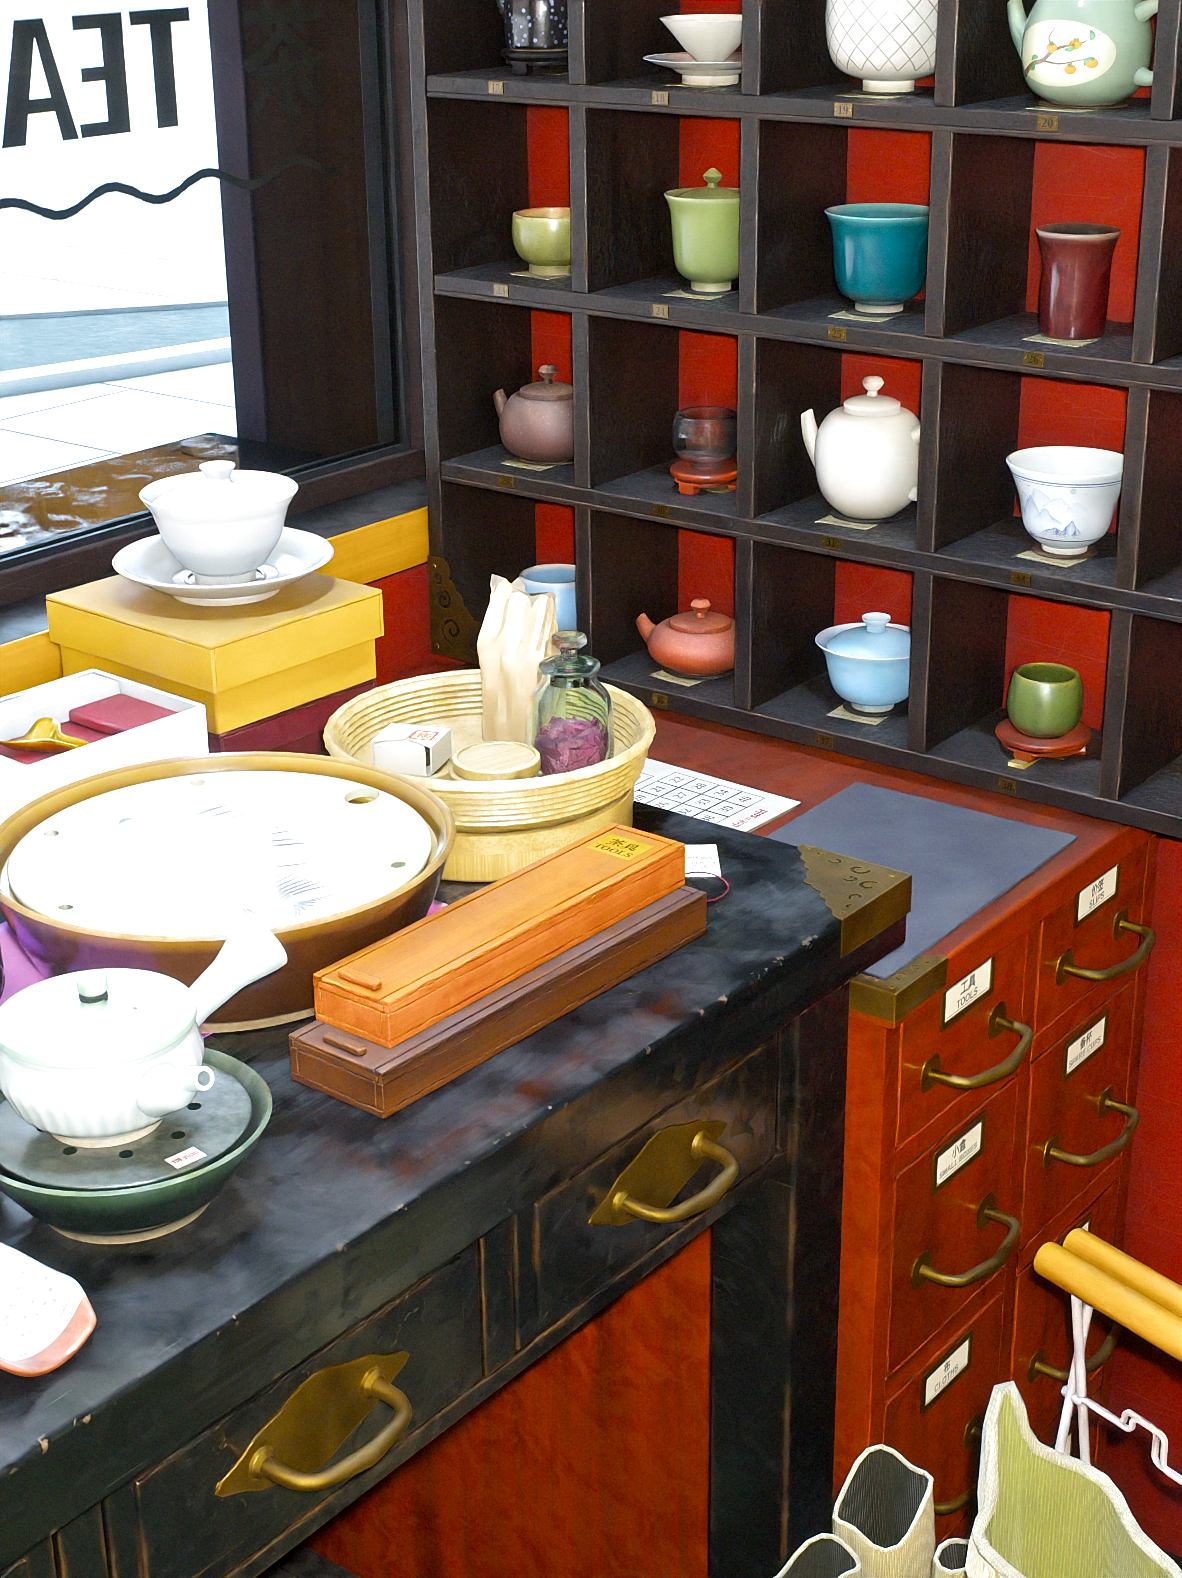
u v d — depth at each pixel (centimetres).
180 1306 90.7
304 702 143.4
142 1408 86.9
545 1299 112.0
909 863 149.5
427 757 130.1
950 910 142.9
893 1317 145.6
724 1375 137.8
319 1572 176.5
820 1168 131.9
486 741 138.2
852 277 156.5
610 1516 164.7
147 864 115.9
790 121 152.7
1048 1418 171.5
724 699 172.3
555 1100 105.4
